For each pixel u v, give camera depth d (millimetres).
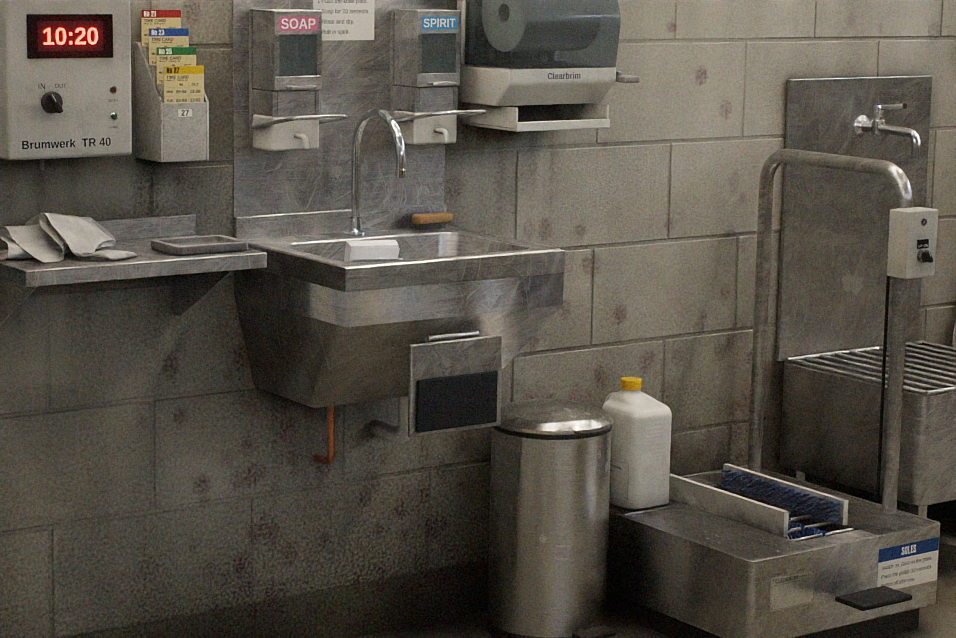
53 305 4076
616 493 4755
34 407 4085
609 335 4906
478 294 4123
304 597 4517
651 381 5003
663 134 4910
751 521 4638
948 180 5501
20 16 3791
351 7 4361
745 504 4650
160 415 4248
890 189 5359
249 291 4251
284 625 4498
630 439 4706
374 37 4407
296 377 4194
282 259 4127
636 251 4916
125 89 3933
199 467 4319
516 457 4509
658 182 4923
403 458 4615
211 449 4329
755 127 5075
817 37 5153
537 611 4544
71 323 4103
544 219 4744
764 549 4464
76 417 4140
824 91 5173
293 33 4173
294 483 4459
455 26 4395
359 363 4096
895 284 4688
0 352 4026
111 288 4147
